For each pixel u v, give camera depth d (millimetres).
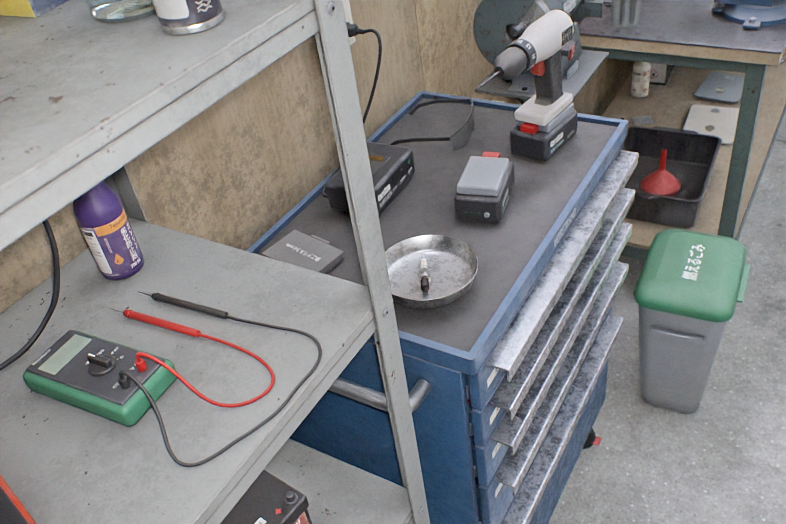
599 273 1369
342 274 1147
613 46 1846
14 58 567
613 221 1353
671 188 2360
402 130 1478
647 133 2499
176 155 1088
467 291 1082
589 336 1387
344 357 783
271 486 993
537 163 1325
